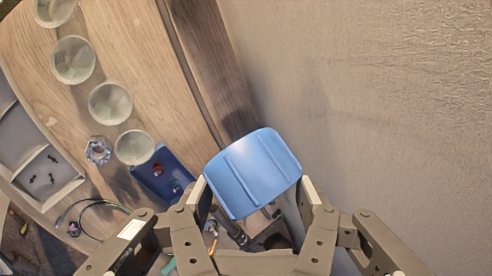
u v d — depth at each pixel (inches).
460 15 4.18
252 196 4.43
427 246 10.61
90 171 13.23
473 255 7.23
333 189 17.92
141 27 11.83
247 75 19.29
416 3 5.17
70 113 10.93
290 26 10.86
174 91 15.24
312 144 16.58
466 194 6.81
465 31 4.32
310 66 11.53
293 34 11.07
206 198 4.90
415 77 6.76
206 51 15.42
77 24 9.13
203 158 19.59
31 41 7.39
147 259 3.24
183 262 2.36
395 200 11.47
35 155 9.22
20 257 28.19
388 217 12.99
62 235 12.80
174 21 12.98
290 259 2.77
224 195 4.78
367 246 3.75
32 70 8.13
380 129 9.76
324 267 2.37
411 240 11.86
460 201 7.23
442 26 4.89
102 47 10.80
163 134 16.11
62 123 10.75
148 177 16.62
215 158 4.78
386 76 7.87
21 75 7.64
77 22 9.08
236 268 2.59
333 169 15.98
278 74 14.82
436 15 4.85
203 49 15.20
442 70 5.69
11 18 5.53
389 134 9.41
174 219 3.47
